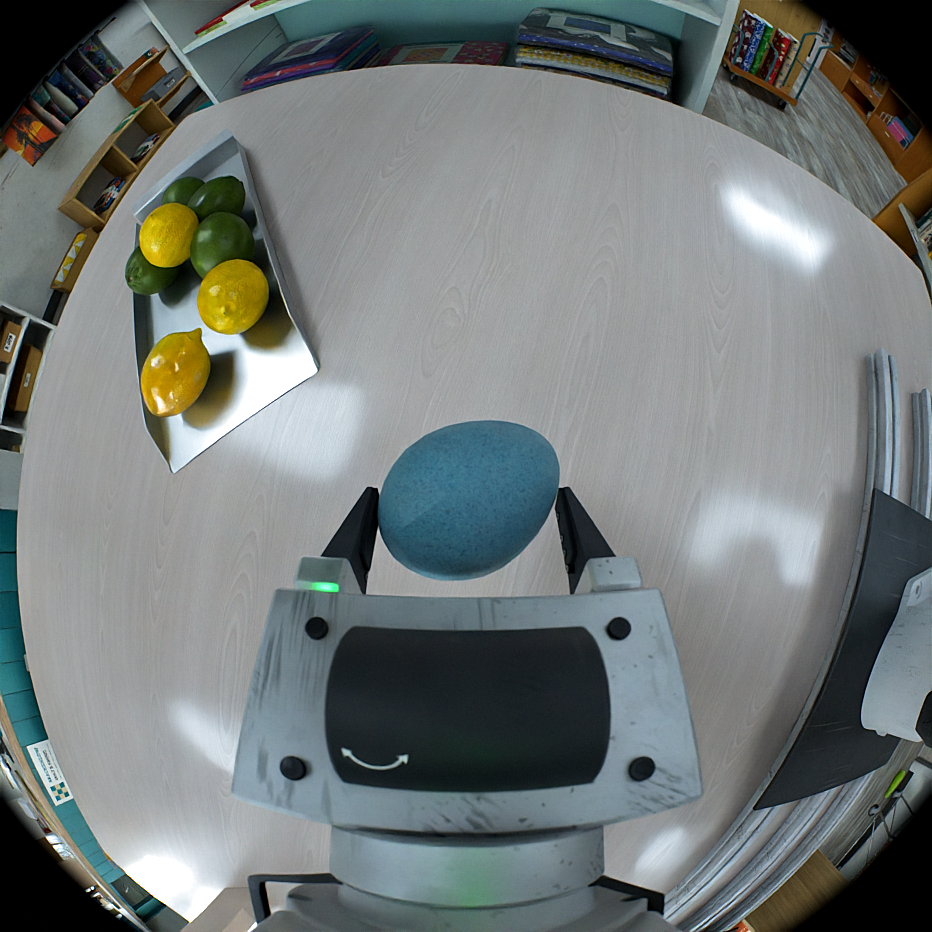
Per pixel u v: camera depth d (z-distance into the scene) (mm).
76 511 307
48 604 305
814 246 256
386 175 304
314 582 111
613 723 73
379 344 283
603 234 277
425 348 279
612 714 74
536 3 388
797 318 252
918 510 202
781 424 246
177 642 276
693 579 243
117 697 278
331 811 57
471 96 311
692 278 266
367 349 284
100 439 310
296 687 79
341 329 288
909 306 232
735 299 260
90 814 264
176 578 282
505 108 304
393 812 58
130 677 278
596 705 62
